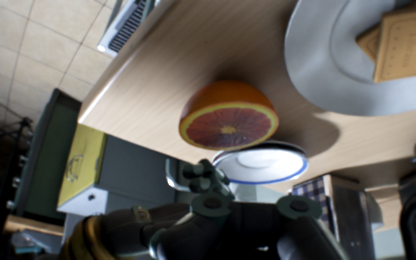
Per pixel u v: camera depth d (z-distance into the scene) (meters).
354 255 0.325
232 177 0.322
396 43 0.138
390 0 0.126
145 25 0.174
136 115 0.247
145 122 0.257
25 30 1.206
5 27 1.174
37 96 1.716
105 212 0.937
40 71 1.491
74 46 1.328
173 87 0.210
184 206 0.251
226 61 0.184
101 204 1.156
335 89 0.189
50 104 1.573
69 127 1.654
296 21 0.134
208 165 0.219
